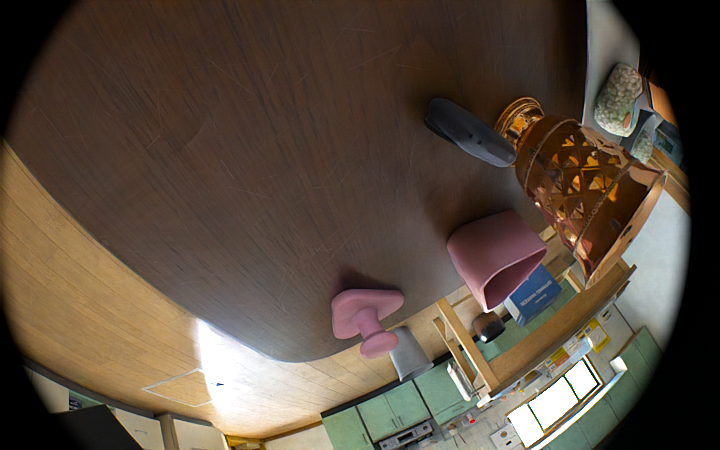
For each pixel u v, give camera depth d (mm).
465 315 1987
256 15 100
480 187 222
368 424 3079
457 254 238
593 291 1452
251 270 193
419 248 243
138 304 1176
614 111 172
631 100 160
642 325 2517
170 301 1237
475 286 227
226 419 2613
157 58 96
